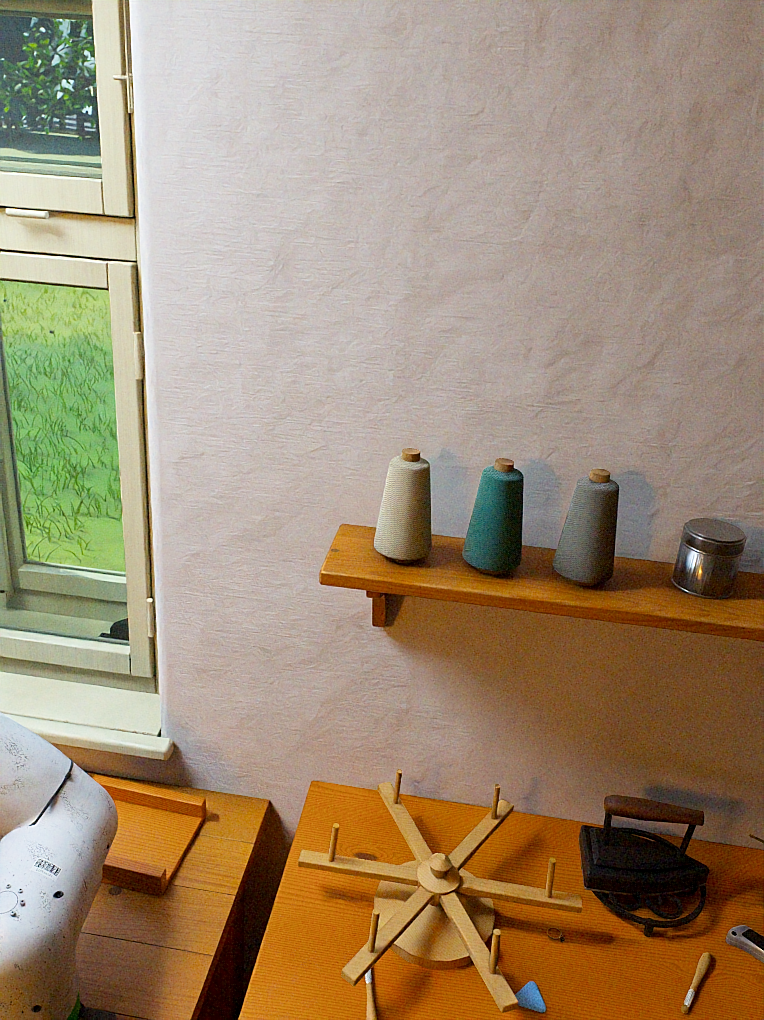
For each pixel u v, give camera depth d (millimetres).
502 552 1061
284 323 1108
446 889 1111
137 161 1062
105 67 1106
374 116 996
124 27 1072
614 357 1065
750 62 921
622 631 1213
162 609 1314
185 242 1086
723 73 929
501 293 1054
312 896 1179
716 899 1222
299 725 1363
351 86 987
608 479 1032
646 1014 1048
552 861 1093
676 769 1292
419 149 1003
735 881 1256
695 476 1109
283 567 1253
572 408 1098
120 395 1285
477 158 998
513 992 1063
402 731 1338
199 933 1180
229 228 1071
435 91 976
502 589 1051
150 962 1134
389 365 1110
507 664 1262
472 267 1047
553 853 1282
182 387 1164
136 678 1509
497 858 1266
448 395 1114
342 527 1192
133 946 1154
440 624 1252
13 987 877
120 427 1306
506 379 1095
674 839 1327
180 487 1225
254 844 1342
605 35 931
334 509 1203
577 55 942
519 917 1169
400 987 1059
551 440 1118
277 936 1115
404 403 1127
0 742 1033
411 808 1350
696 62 928
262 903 1533
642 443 1102
